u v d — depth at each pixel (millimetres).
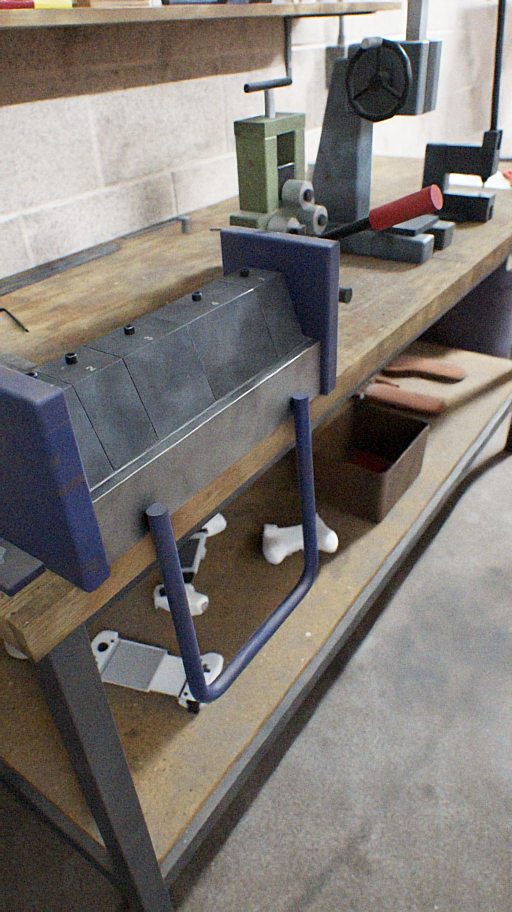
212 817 910
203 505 597
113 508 480
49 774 941
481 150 1202
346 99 1036
